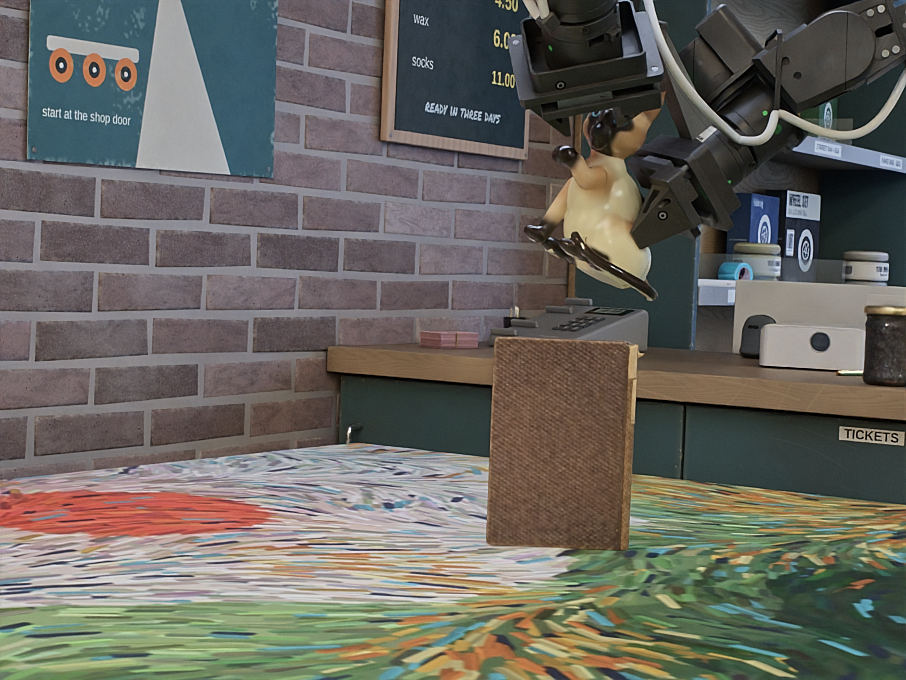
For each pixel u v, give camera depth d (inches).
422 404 108.61
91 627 47.17
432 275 120.99
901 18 55.63
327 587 54.26
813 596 56.25
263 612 50.09
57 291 91.09
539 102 50.57
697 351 124.83
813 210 170.16
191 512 68.51
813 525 72.21
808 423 95.47
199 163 99.53
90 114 92.07
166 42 96.65
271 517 68.10
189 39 98.21
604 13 49.18
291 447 108.74
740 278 145.77
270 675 42.67
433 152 120.01
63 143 90.56
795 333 106.35
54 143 90.02
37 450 90.51
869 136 175.80
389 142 115.52
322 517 68.66
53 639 45.55
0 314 88.01
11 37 87.42
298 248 107.98
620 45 50.52
